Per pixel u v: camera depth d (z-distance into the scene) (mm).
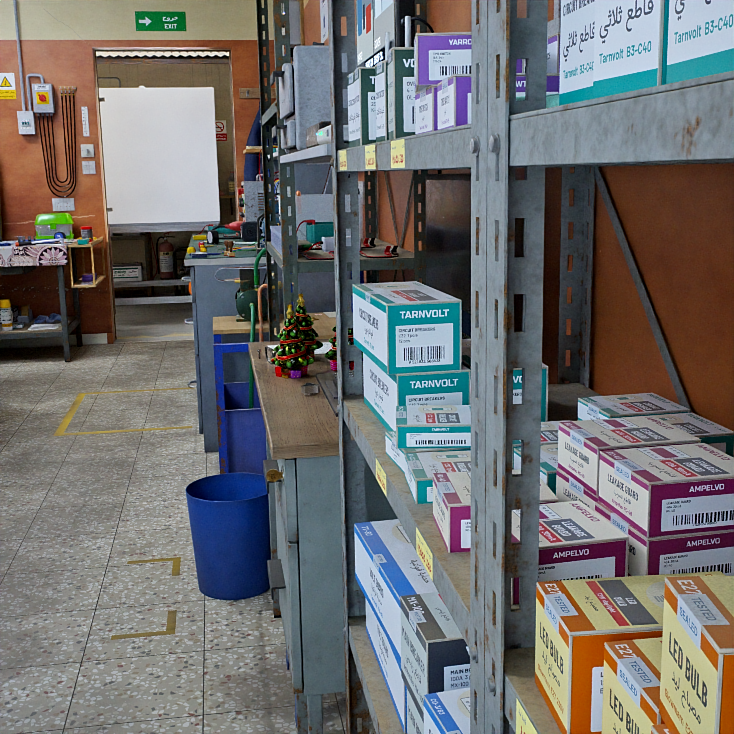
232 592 2720
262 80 3249
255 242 4593
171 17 6630
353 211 1433
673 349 1238
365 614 1560
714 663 396
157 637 2516
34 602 2739
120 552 3092
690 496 766
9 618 2642
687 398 1207
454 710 963
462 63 887
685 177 1184
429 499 990
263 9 3206
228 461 3584
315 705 1679
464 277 1742
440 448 1088
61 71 6590
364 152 1136
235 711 2161
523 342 647
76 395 5343
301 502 1586
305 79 2039
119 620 2617
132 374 5882
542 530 786
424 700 991
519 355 648
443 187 1866
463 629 765
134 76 9490
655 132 394
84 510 3490
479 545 689
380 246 3012
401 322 1188
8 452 4252
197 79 9586
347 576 1543
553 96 628
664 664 463
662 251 1255
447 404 1219
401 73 1007
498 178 623
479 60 628
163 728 2100
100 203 6794
